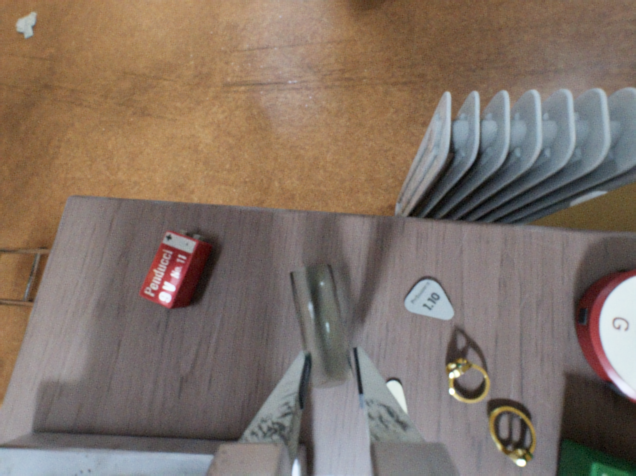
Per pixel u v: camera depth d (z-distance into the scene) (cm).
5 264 126.2
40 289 19.1
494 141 40.4
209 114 122.9
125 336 17.1
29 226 128.5
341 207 101.8
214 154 117.7
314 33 121.8
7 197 135.3
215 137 119.6
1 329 118.6
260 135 115.4
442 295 14.1
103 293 18.1
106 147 130.2
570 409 12.2
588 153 37.2
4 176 138.9
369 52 114.3
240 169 113.6
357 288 15.1
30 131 142.6
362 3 120.5
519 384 12.8
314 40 121.0
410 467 6.7
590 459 10.6
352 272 15.3
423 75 107.3
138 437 15.3
